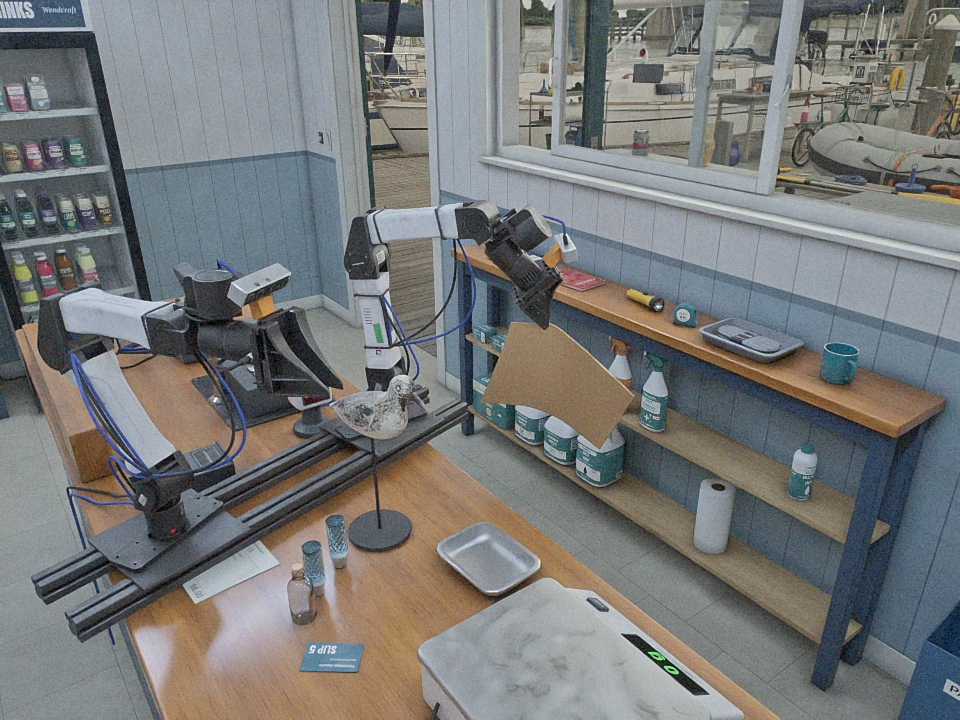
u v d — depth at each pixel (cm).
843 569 196.2
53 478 316.6
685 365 224.4
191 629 113.1
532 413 300.3
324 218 469.1
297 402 160.8
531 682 91.5
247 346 97.1
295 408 177.1
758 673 218.4
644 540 275.0
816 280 205.0
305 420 165.8
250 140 442.1
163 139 413.7
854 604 214.3
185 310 99.7
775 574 234.1
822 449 217.3
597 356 288.6
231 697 101.6
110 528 128.6
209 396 183.3
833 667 209.4
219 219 447.1
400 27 1669.4
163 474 115.7
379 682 103.6
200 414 175.9
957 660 172.4
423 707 99.8
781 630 233.7
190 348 101.5
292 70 442.8
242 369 179.8
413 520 137.5
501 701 89.0
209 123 425.2
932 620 203.0
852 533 191.1
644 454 281.1
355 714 98.9
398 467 154.0
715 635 232.1
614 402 146.1
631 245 258.7
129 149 405.3
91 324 109.6
